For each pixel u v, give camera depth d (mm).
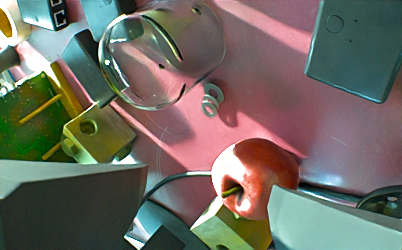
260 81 239
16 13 368
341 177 244
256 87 244
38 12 321
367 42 154
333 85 181
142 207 486
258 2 202
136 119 368
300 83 219
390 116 191
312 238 80
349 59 166
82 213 64
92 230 71
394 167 210
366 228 59
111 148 363
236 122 278
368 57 158
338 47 166
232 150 238
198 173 349
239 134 285
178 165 373
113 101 376
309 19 189
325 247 73
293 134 249
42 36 390
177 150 356
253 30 217
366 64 161
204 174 342
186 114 311
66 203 57
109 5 251
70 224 60
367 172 226
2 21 405
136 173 97
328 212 74
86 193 65
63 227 57
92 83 336
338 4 152
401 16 136
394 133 196
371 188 232
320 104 219
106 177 74
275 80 230
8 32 411
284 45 210
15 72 519
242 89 253
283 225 99
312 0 180
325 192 257
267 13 203
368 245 57
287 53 212
